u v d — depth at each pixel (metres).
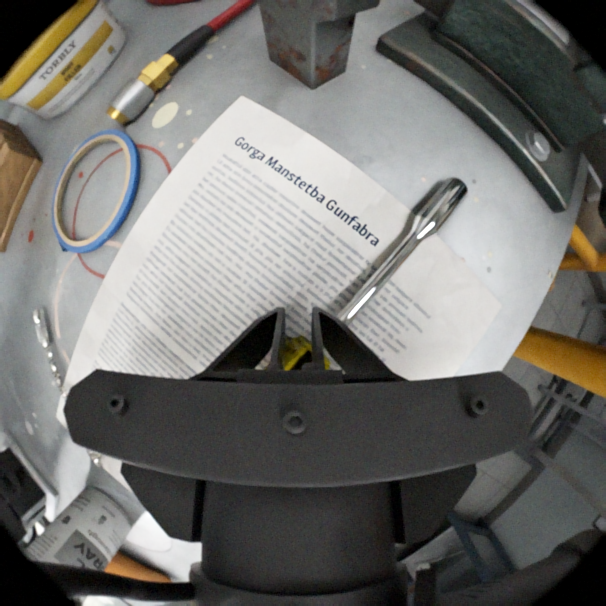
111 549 0.124
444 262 0.146
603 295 0.963
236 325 0.151
